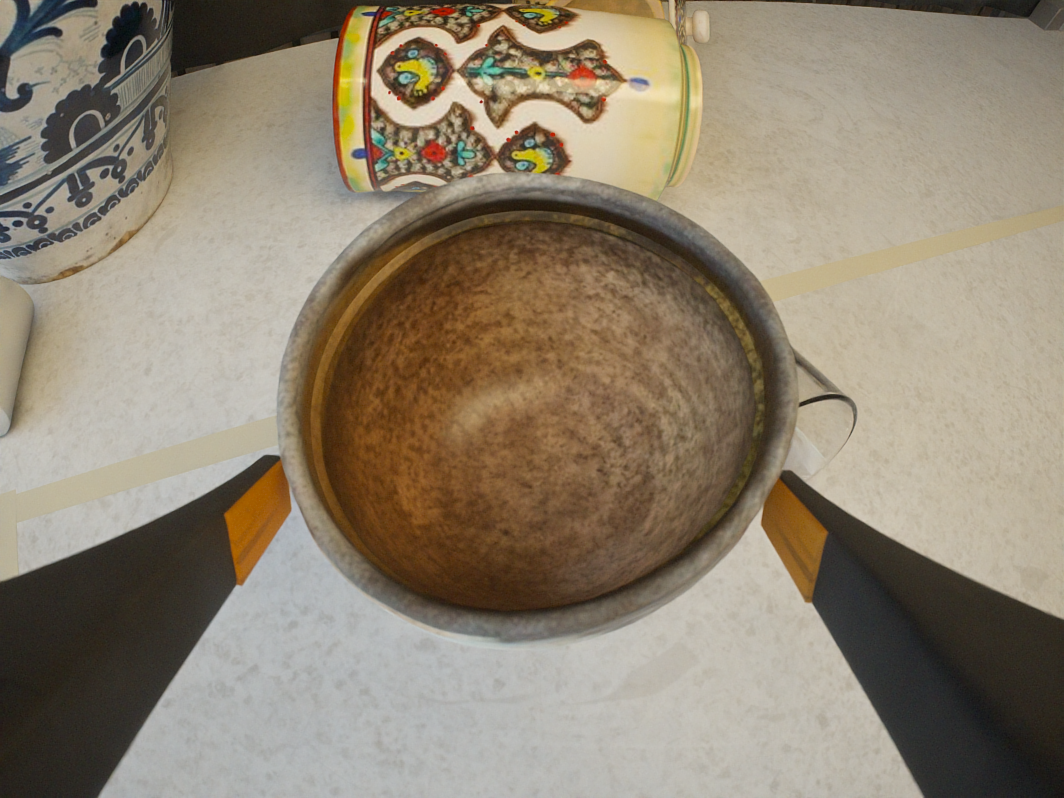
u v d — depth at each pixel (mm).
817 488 329
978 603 67
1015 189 506
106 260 376
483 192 130
